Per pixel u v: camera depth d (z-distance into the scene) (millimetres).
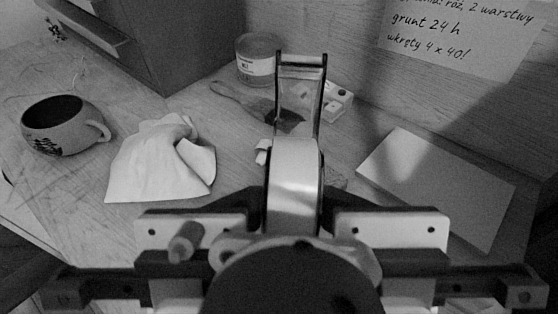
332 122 527
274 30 609
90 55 670
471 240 364
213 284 78
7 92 572
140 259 102
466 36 387
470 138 471
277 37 583
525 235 383
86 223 385
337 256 77
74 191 419
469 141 475
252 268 70
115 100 560
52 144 424
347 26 493
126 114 533
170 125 429
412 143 477
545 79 360
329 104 518
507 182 441
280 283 62
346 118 535
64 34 737
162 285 97
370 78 526
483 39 377
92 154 467
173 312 83
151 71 523
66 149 437
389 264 100
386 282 97
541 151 413
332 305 57
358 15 469
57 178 434
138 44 488
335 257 76
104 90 581
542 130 396
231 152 474
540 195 490
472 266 104
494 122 431
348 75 554
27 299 1111
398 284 96
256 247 80
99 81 602
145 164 405
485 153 470
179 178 381
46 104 467
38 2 616
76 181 430
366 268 84
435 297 101
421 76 462
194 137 470
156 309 85
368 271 85
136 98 566
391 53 471
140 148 411
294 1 533
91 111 459
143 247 108
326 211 159
